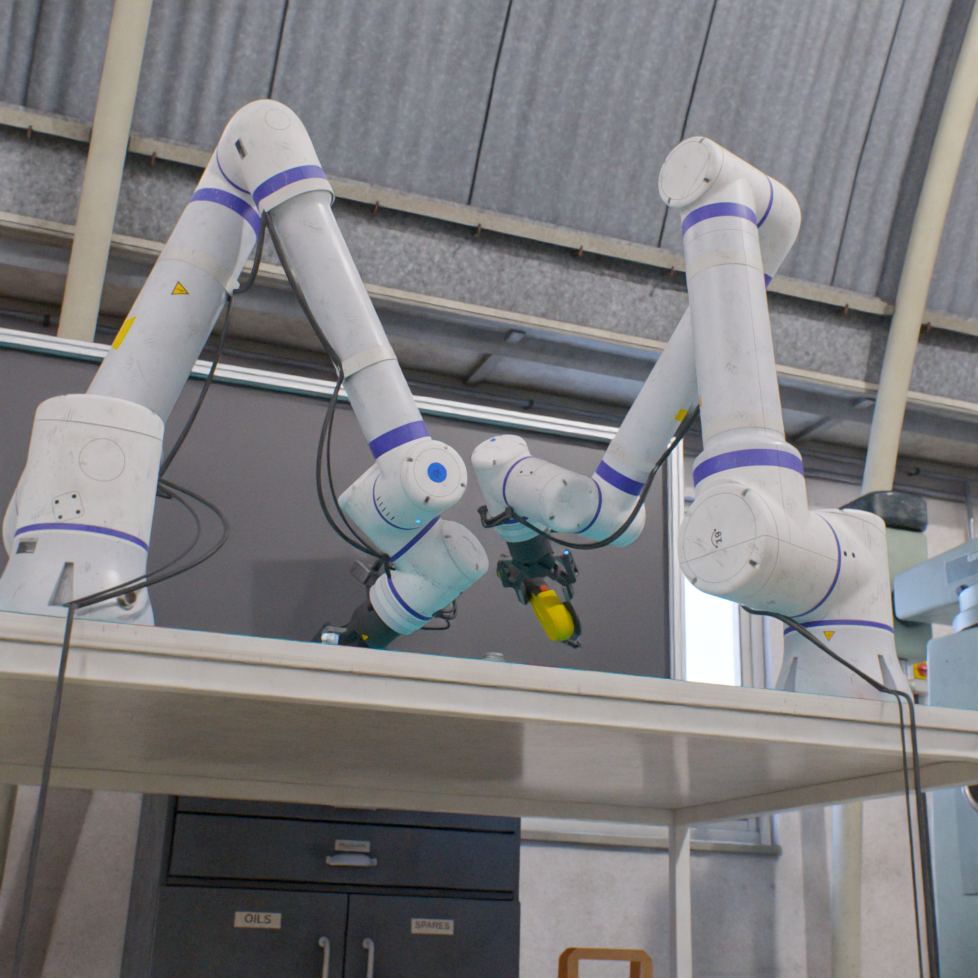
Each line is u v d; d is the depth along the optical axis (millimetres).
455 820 3165
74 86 3515
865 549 1955
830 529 1912
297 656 1587
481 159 3868
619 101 3973
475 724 1958
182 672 1545
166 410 1927
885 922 4241
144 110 3566
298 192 1946
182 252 1996
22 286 3807
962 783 2140
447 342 3947
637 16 3921
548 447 3282
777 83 4100
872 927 4219
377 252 3782
